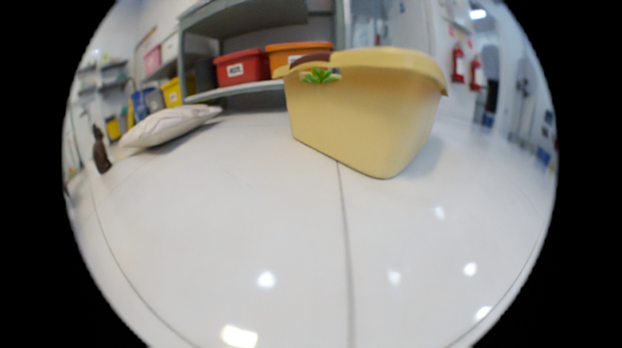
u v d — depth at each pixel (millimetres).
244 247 127
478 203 138
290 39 1001
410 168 261
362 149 224
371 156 216
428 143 394
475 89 790
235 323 54
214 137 464
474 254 72
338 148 268
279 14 674
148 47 855
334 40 928
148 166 270
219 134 494
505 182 153
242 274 100
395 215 161
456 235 108
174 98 846
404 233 135
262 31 965
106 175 184
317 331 57
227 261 109
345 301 80
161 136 337
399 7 1043
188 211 160
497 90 898
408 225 144
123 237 71
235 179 239
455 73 809
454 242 101
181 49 566
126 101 1060
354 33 4218
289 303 80
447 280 66
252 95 1264
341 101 222
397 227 144
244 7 503
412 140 202
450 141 427
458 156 306
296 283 97
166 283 61
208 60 709
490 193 146
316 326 61
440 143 400
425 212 156
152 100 844
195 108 519
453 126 738
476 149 361
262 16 667
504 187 140
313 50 665
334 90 225
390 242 128
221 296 74
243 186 222
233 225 152
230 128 562
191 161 300
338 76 493
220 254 114
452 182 204
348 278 100
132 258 57
